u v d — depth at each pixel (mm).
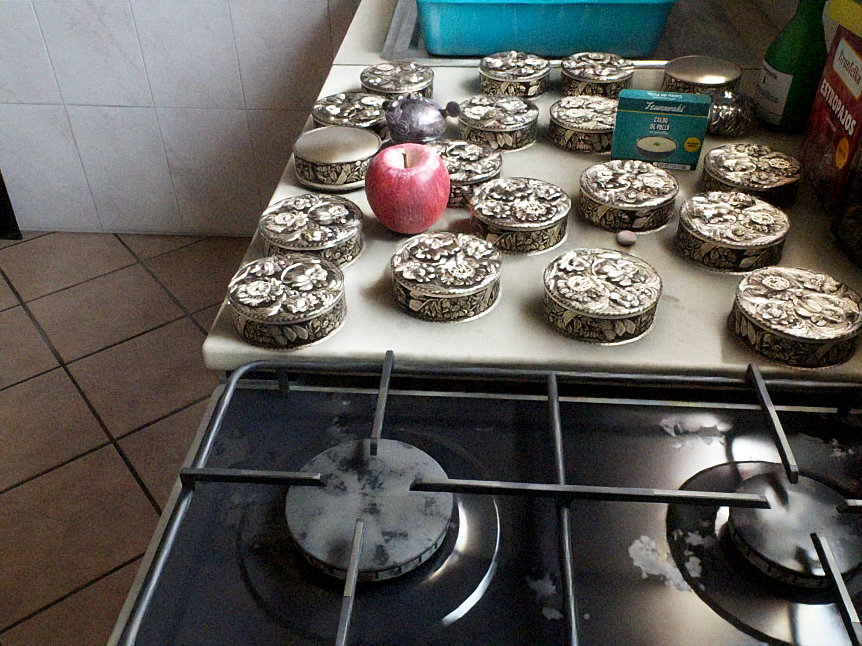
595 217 725
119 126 2266
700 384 558
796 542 452
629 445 549
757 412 573
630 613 448
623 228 716
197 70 2149
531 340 600
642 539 487
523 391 815
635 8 1011
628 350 589
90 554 1543
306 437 558
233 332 612
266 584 462
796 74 838
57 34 2119
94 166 2350
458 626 442
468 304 611
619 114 795
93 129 2278
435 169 681
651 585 462
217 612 451
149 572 473
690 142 794
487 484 466
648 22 1023
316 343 598
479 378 596
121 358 2006
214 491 521
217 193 2374
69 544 1562
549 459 539
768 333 567
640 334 600
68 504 1640
